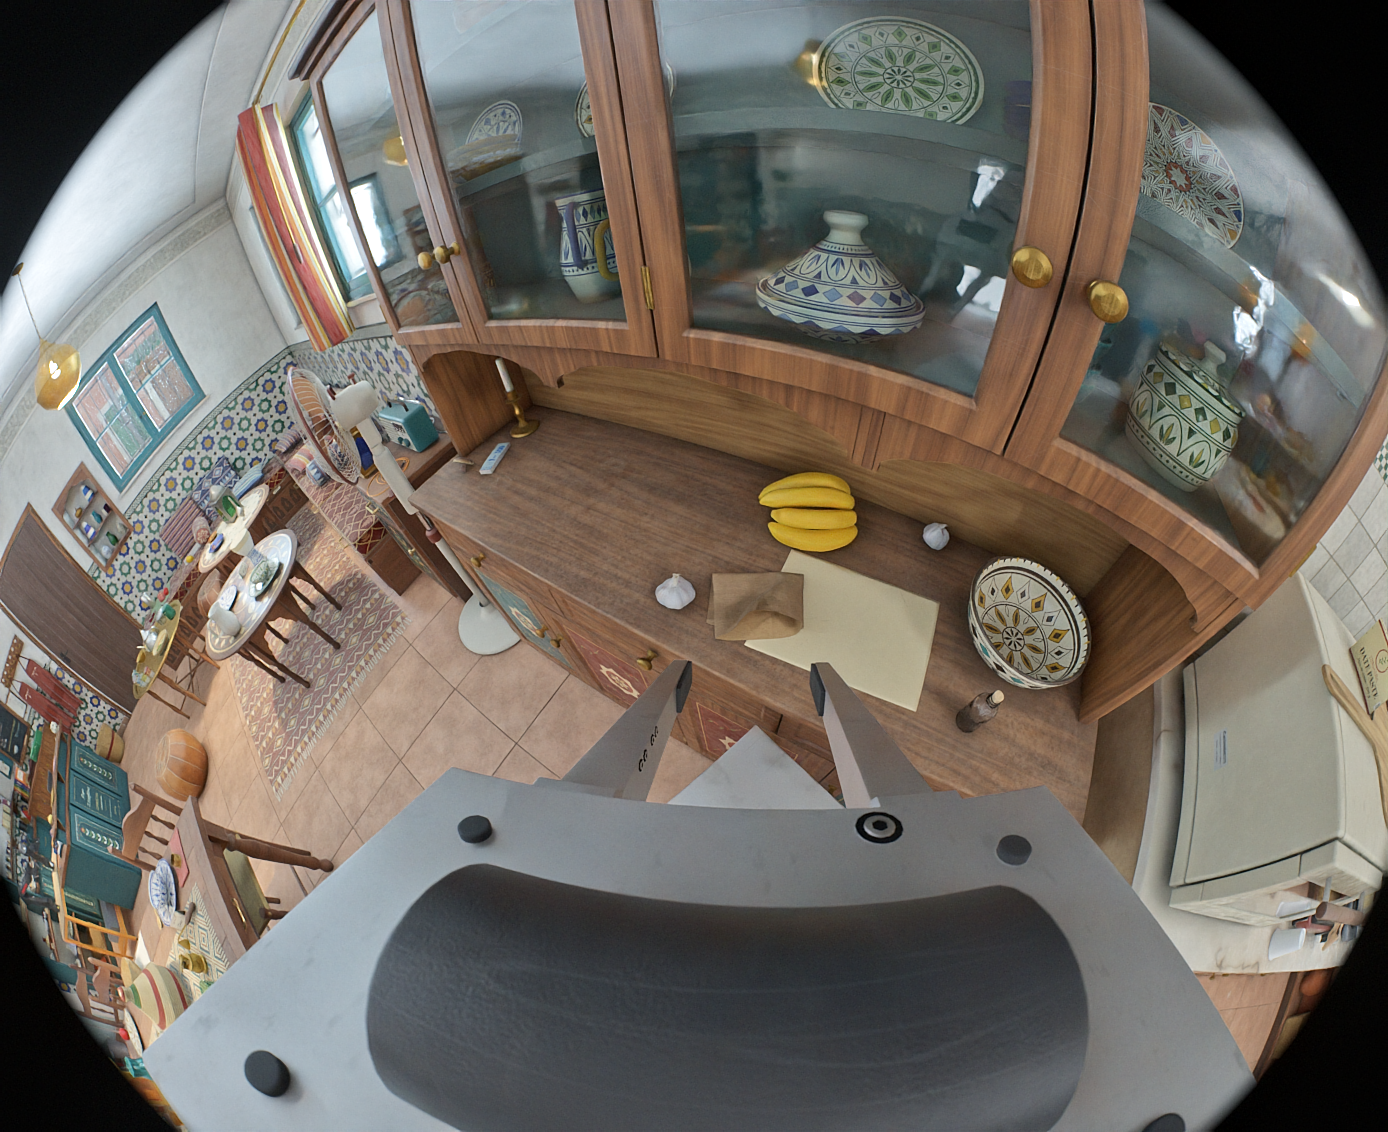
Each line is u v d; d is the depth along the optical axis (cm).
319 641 180.2
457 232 42.0
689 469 90.4
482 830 5.7
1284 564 12.9
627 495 87.2
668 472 90.4
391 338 131.4
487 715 152.9
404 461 141.7
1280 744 15.8
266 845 83.1
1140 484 23.6
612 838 6.1
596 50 16.6
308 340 188.3
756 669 62.4
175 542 182.2
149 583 165.8
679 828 6.4
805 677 60.9
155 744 134.6
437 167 32.7
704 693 80.1
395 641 177.0
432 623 181.5
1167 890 27.5
